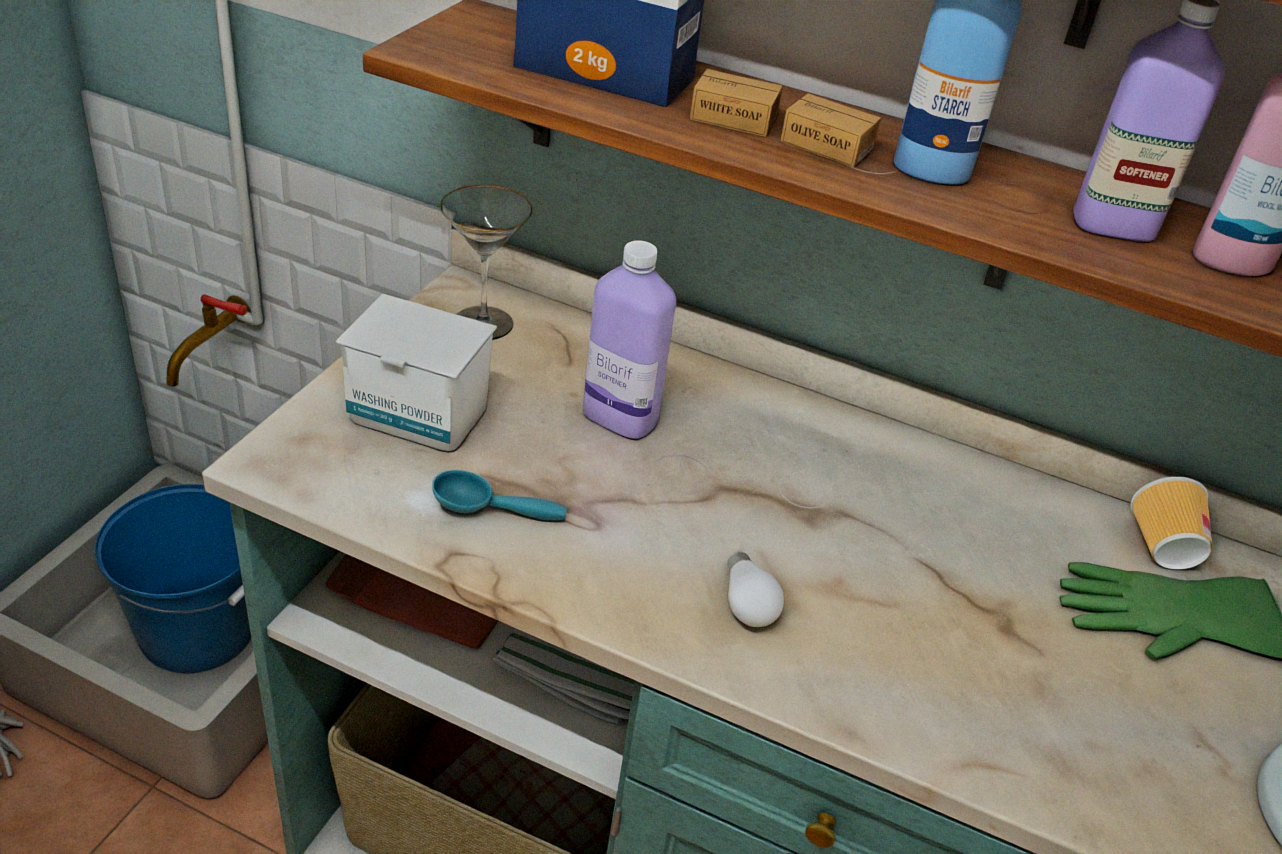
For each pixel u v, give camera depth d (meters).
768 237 1.527
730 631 1.266
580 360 1.613
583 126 1.277
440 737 2.039
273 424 1.446
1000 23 1.129
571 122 1.281
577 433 1.493
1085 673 1.272
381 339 1.392
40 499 2.141
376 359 1.376
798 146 1.270
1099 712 1.232
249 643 2.246
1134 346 1.397
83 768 2.059
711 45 1.415
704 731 1.241
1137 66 1.089
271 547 1.505
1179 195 1.280
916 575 1.361
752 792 1.274
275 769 1.761
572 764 1.448
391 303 1.451
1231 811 1.151
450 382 1.363
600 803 1.976
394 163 1.721
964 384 1.524
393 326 1.414
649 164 1.542
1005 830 1.127
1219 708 1.252
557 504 1.362
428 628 1.577
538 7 1.305
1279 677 1.295
